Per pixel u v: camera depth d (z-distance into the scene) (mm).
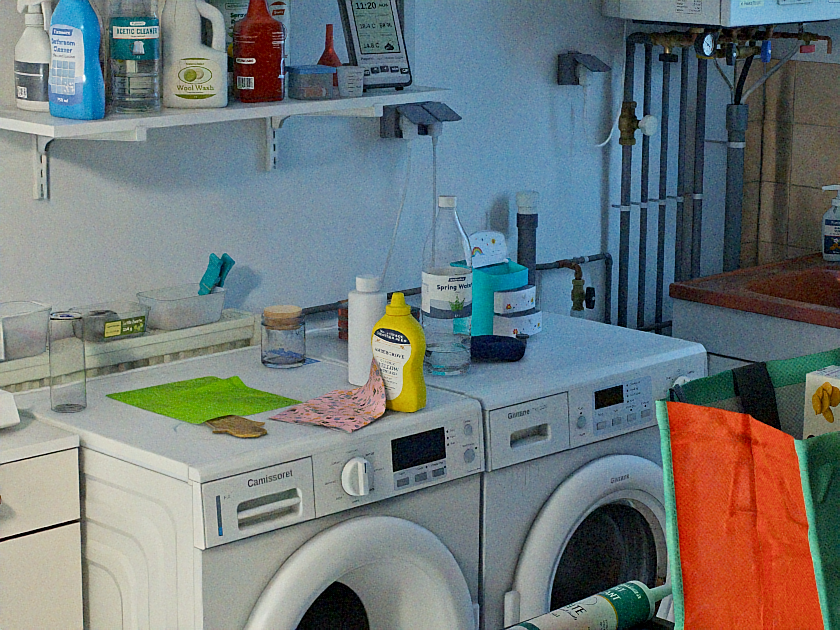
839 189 4730
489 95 4258
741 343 4354
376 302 3434
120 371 3566
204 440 3121
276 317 3568
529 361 3653
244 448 3079
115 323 3530
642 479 3647
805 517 2014
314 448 3124
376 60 3681
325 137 3951
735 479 2110
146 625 3129
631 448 3683
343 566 3148
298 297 3965
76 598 3192
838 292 4699
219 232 3800
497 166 4308
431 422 3299
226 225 3809
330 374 3546
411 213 4148
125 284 3664
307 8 3868
